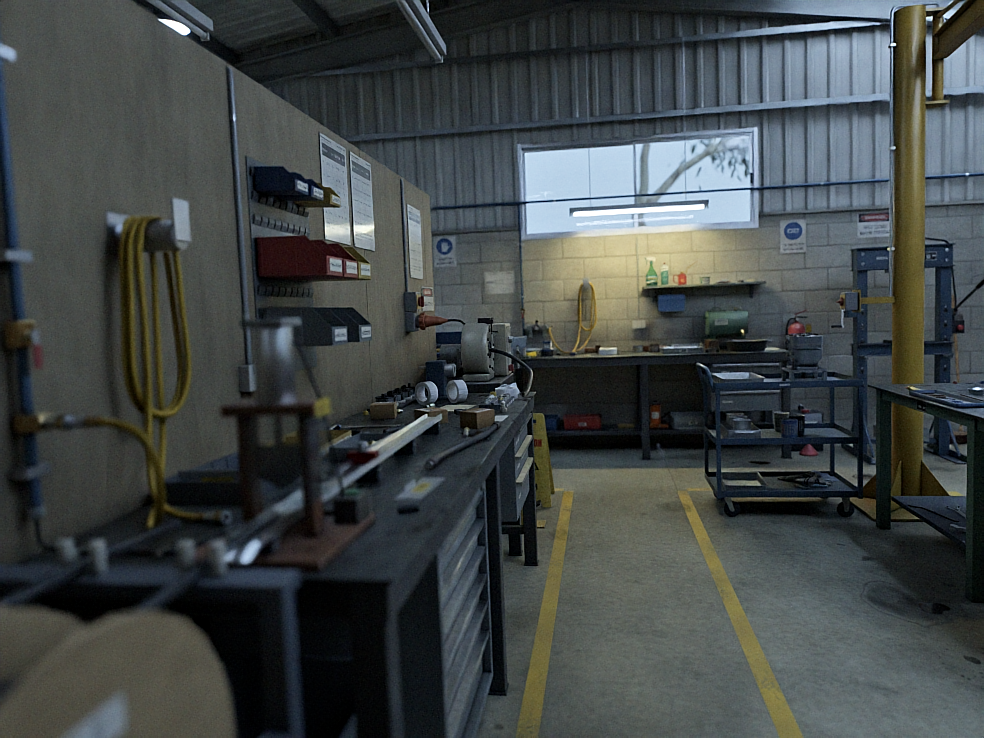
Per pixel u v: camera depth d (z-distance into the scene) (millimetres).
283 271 2283
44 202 1431
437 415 2750
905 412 4374
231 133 2167
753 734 2205
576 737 2225
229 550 1143
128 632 782
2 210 1305
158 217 1653
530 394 3621
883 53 6334
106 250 1607
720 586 3363
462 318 7088
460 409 3006
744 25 6462
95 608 1269
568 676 2596
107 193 1616
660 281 6775
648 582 3448
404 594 1265
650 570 3603
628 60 6657
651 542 4028
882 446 4055
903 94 4240
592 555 3855
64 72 1494
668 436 6885
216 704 953
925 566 3512
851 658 2645
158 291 1717
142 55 1755
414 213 4301
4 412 1321
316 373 2770
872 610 3043
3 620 809
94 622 1538
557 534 4235
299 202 2585
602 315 6882
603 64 6693
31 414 1331
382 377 3602
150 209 1769
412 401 3450
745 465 5830
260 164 2347
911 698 2368
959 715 2262
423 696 1743
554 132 6787
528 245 6931
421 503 1615
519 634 2949
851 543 3882
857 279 5868
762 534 4090
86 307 1540
